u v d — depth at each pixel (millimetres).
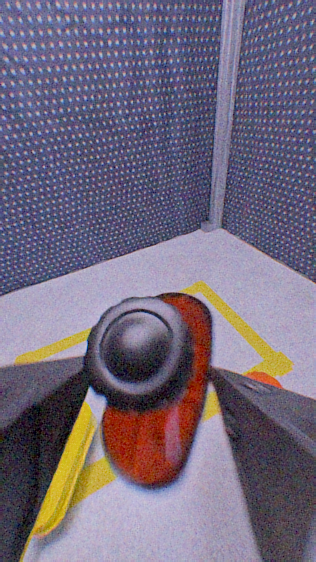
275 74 544
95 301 663
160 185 760
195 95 653
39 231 671
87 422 355
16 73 472
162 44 557
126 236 808
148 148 677
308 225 600
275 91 559
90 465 362
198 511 311
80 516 318
